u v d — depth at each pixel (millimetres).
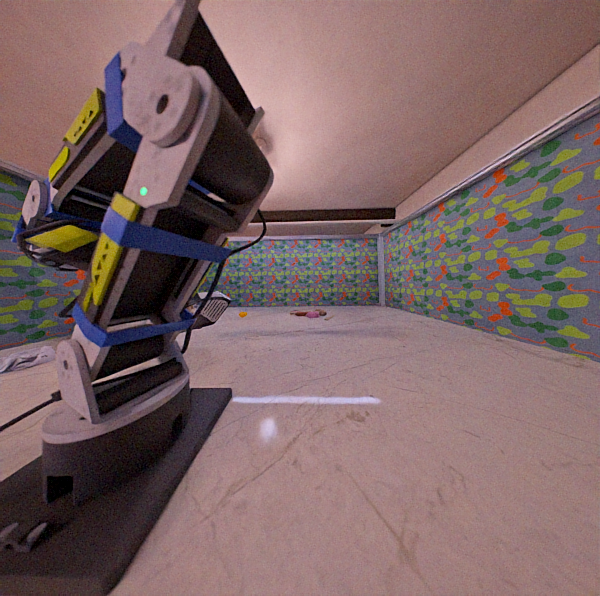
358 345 385
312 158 1385
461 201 525
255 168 101
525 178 376
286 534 96
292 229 3182
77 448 104
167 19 78
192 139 71
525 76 851
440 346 371
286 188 1814
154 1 609
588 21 673
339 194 1954
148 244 99
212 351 364
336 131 1142
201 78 69
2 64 774
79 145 114
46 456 104
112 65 90
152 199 84
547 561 86
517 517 102
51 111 983
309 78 845
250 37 702
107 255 95
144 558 89
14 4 611
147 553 90
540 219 354
